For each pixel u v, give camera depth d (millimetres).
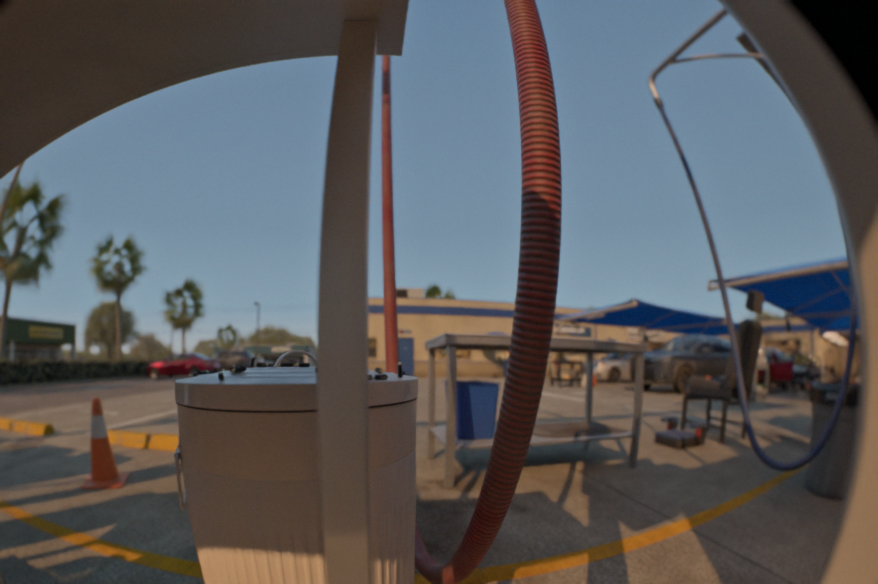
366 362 192
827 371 8609
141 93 197
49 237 7967
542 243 275
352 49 176
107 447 1330
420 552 693
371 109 182
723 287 1162
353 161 184
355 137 182
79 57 101
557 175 258
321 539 304
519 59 232
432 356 2123
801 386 7522
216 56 186
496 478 359
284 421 289
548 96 233
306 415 295
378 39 200
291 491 294
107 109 195
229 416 286
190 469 316
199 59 183
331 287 188
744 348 1749
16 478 1026
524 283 296
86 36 82
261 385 282
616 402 5248
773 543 577
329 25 177
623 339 19319
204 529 311
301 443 294
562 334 18926
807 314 5282
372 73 179
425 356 18420
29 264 7029
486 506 378
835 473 560
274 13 152
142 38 125
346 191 185
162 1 94
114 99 186
